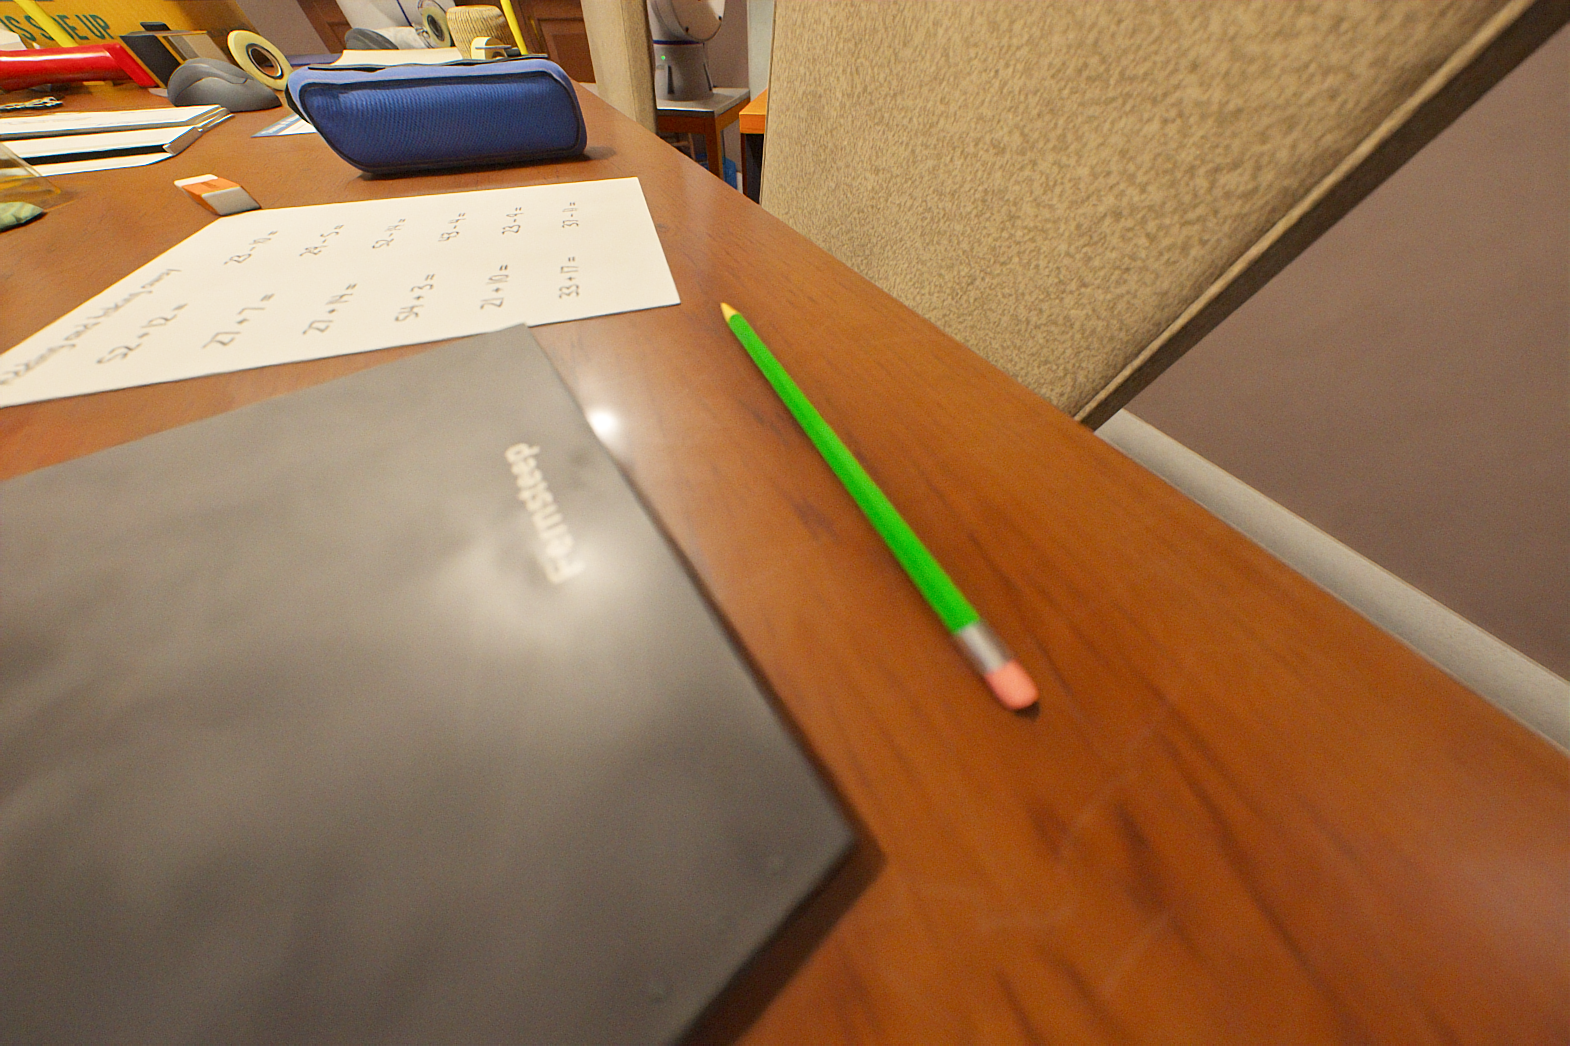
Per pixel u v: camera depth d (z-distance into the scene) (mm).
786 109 333
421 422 104
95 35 545
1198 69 139
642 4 637
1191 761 67
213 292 170
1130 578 88
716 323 156
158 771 57
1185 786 65
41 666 66
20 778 57
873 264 306
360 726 61
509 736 60
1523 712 692
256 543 81
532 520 84
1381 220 642
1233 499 933
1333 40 117
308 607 73
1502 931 55
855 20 251
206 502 88
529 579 76
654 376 134
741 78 2089
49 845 52
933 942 54
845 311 162
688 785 56
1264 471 880
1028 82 182
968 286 239
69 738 60
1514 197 548
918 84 230
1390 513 747
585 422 104
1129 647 78
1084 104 168
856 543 93
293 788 56
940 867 59
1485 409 625
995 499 101
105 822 54
